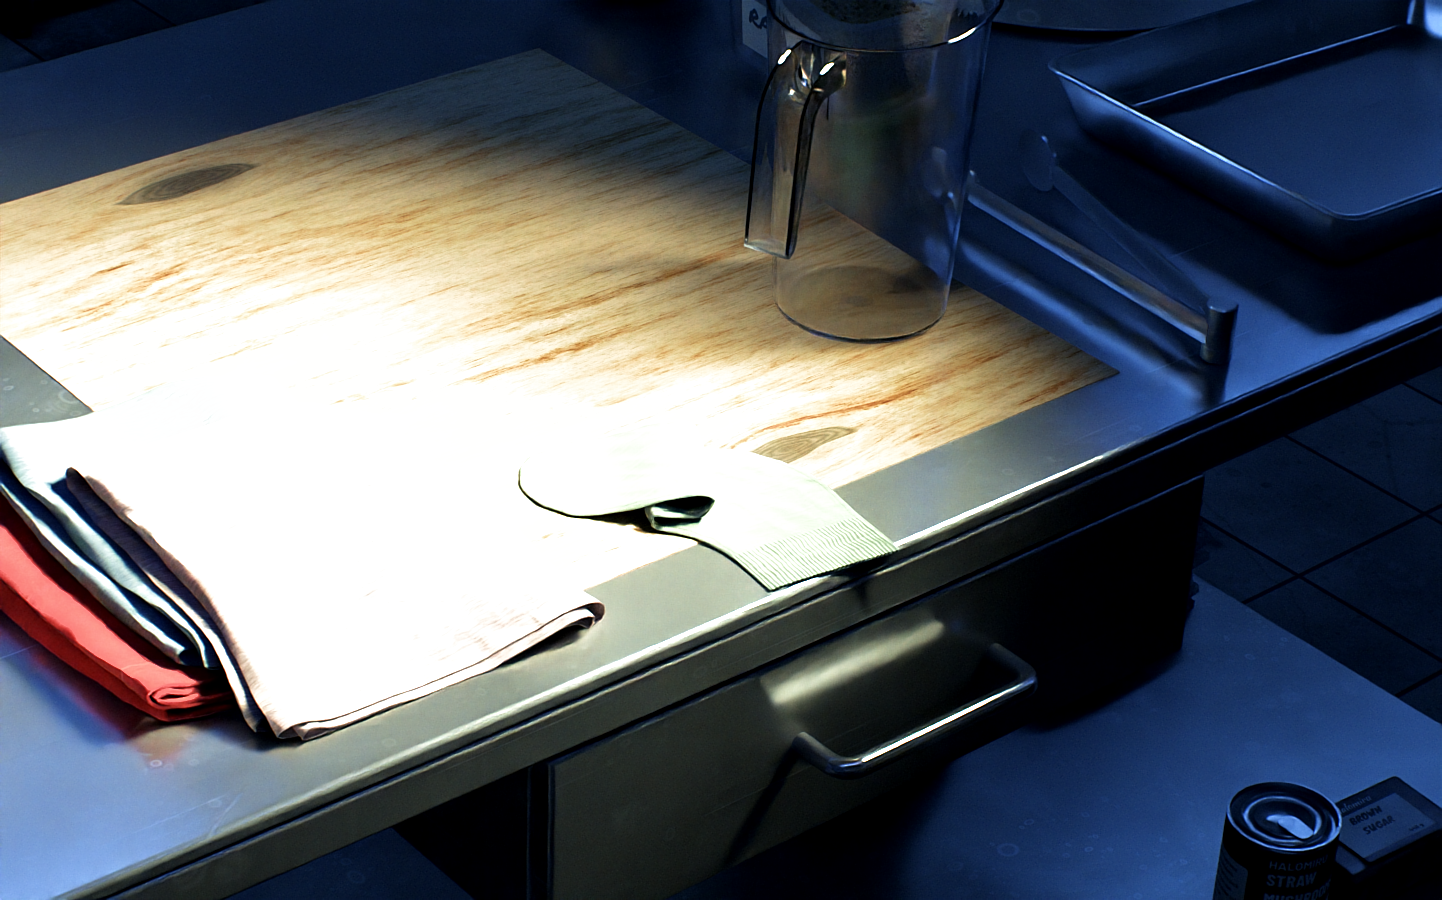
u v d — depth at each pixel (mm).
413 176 2012
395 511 1605
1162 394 1813
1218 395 1814
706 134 2085
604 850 1613
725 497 1691
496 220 1964
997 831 2476
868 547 1656
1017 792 2521
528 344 1830
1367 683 2671
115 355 1800
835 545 1656
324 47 2183
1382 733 2609
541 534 1656
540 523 1665
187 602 1529
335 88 2125
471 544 1601
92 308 1846
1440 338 1927
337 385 1780
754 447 1741
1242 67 2206
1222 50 2193
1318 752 2583
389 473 1633
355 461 1631
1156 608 1848
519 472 1708
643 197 1999
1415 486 3347
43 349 1802
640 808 1618
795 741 1675
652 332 1848
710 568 1636
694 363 1819
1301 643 2720
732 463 1721
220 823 1435
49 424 1643
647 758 1605
